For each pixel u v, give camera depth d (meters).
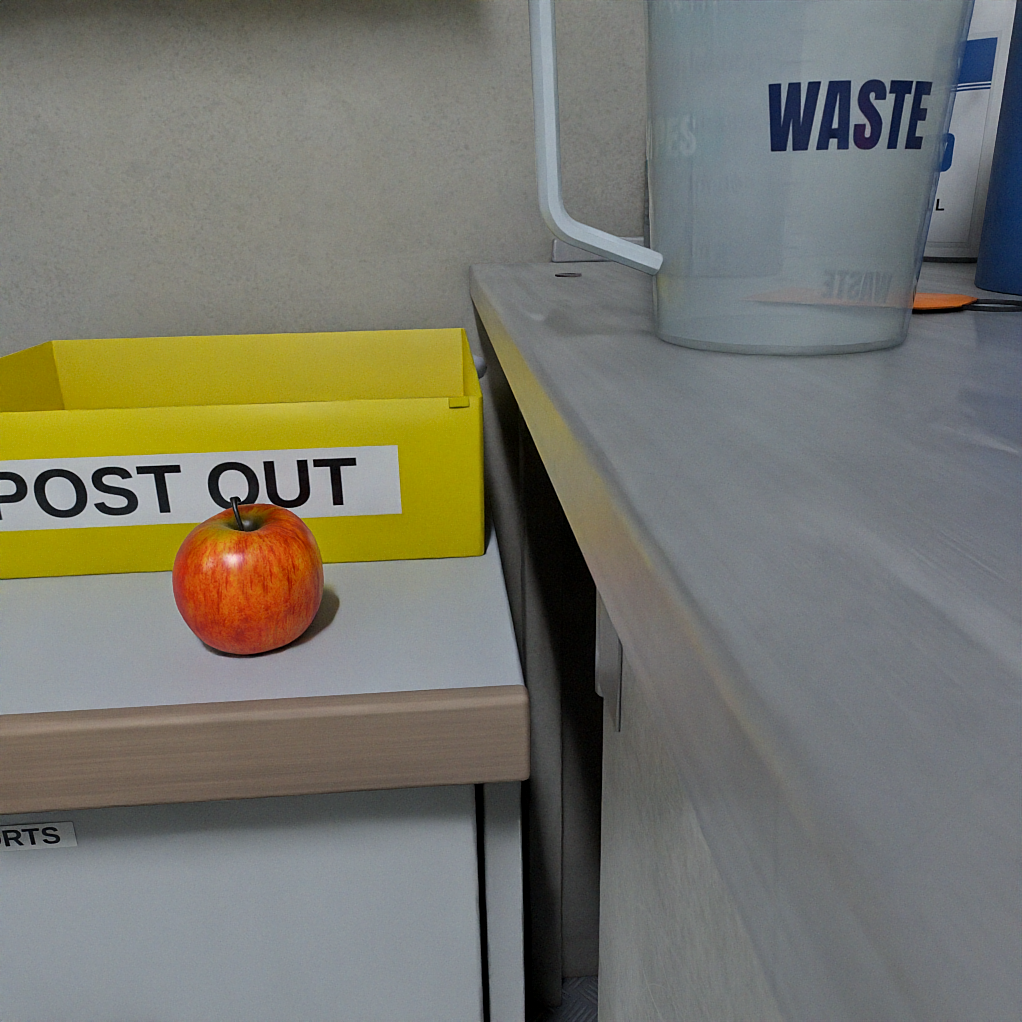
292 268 0.830
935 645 0.107
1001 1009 0.059
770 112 0.277
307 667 0.409
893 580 0.126
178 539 0.514
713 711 0.108
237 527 0.421
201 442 0.496
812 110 0.274
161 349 0.765
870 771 0.084
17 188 0.789
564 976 1.143
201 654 0.423
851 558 0.134
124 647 0.431
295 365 0.779
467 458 0.511
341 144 0.799
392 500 0.516
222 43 0.765
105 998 0.445
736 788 0.100
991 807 0.079
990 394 0.242
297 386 0.784
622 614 0.163
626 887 0.305
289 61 0.774
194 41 0.763
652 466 0.182
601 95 0.803
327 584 0.499
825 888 0.077
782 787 0.087
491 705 0.365
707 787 0.112
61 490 0.498
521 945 0.479
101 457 0.493
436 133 0.802
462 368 0.791
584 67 0.794
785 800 0.086
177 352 0.767
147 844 0.417
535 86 0.308
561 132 0.810
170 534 0.513
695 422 0.218
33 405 0.716
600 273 0.696
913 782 0.082
